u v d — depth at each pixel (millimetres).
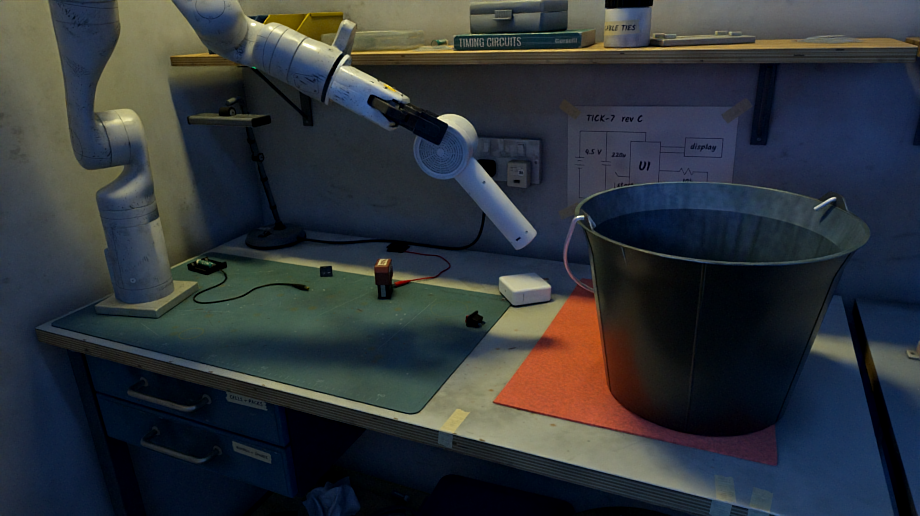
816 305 673
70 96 986
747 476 685
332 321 1071
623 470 702
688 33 1073
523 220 921
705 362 694
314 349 983
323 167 1489
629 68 1132
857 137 1022
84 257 1189
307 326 1057
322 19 1238
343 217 1515
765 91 953
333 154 1464
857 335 1124
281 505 1613
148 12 1250
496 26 1048
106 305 1127
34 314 1115
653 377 738
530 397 836
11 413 1099
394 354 959
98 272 1219
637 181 1192
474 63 1020
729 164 1116
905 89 974
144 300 1130
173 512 1464
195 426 1044
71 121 1008
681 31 1077
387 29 1301
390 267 1145
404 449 1696
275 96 1477
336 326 1053
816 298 665
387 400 844
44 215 1111
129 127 1046
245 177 1547
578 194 1250
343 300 1150
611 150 1194
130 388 1033
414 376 898
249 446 1000
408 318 1071
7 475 1105
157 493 1414
